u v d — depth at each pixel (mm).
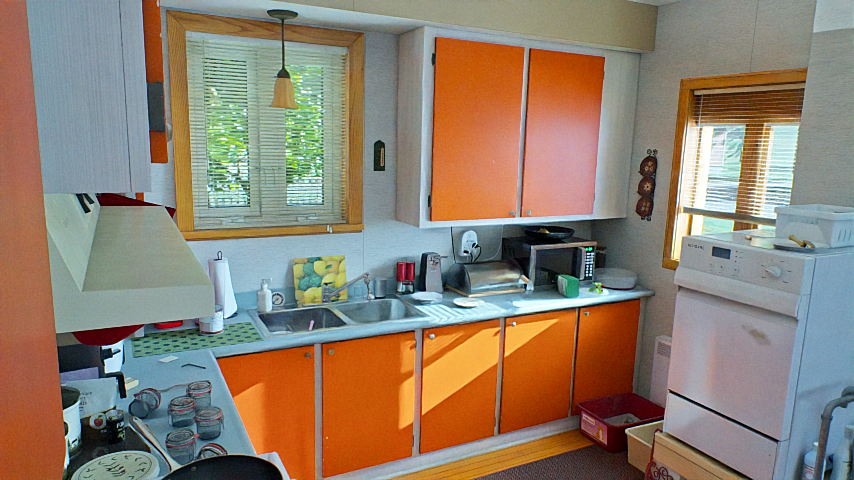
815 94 2349
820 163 2348
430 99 3051
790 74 2854
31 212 415
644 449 3108
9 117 354
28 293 380
